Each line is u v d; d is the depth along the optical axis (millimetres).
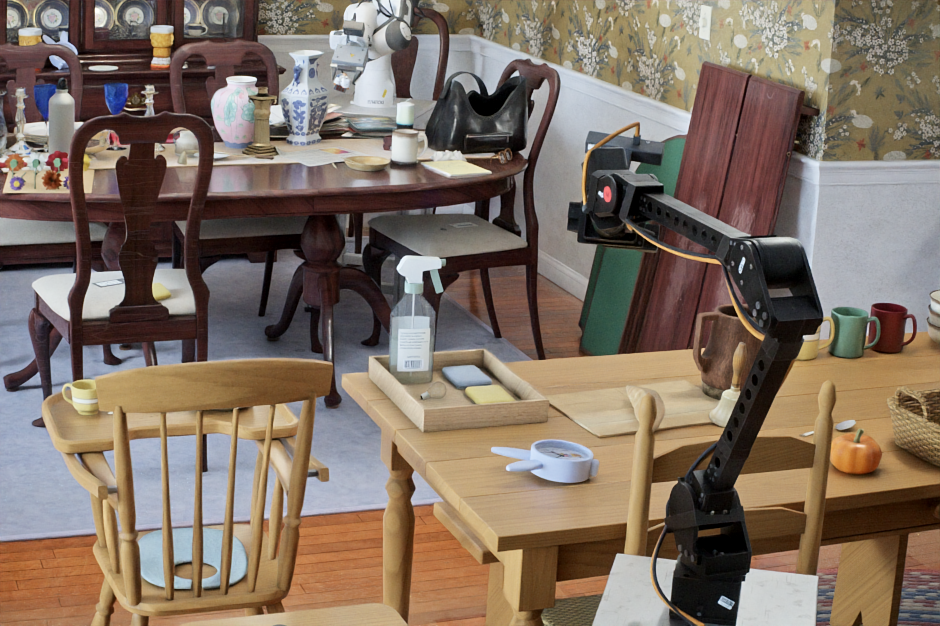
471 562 4425
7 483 4734
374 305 5869
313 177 5274
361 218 7201
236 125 5607
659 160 2732
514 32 7464
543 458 2949
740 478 3019
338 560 4395
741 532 2426
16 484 4732
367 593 4213
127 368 5784
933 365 3729
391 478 3479
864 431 3287
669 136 6176
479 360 3542
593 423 3252
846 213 5326
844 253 5364
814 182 5270
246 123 5609
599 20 6662
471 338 6323
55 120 5183
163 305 4841
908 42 5244
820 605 4235
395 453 3435
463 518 3099
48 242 5613
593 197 2630
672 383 3510
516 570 2840
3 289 6648
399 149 5494
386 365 3470
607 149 2662
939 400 3283
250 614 3222
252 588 2898
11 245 5588
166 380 2681
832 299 5394
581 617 3108
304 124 5724
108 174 5191
